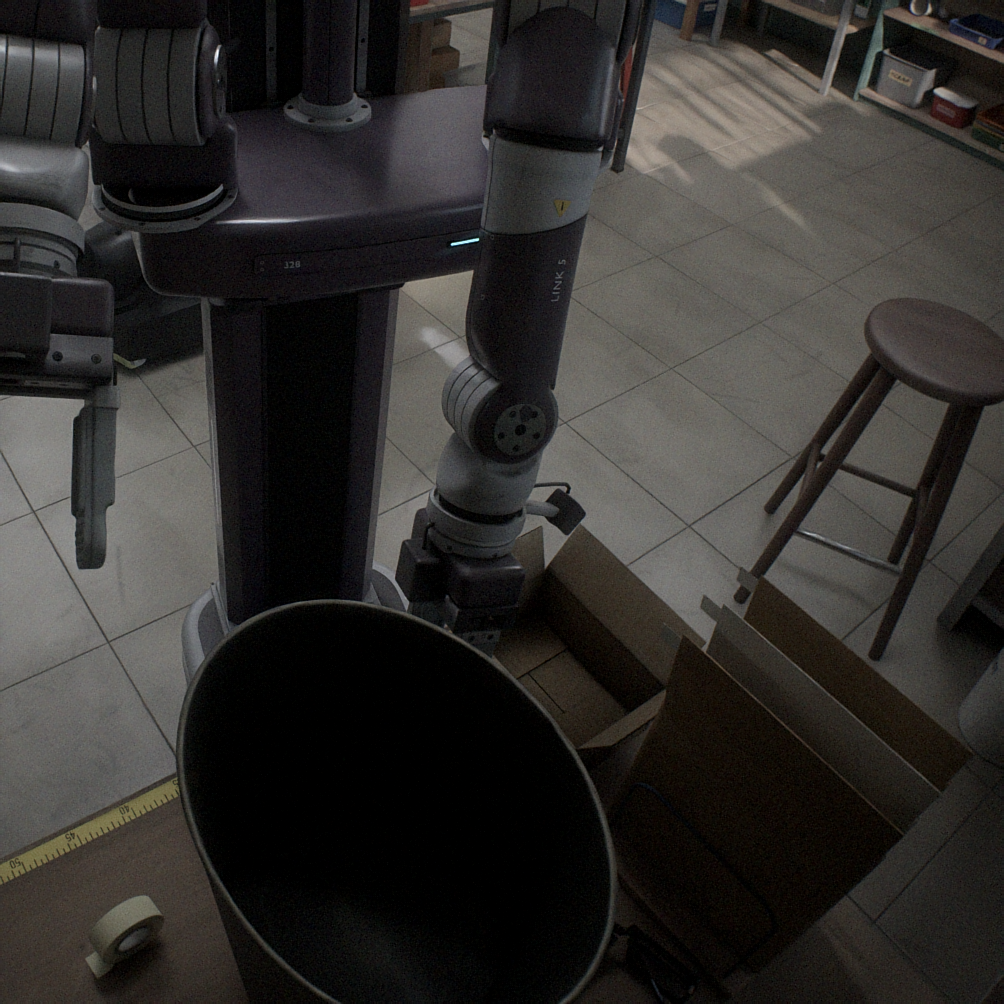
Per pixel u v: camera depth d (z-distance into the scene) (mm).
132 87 739
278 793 655
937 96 3604
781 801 528
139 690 1765
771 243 2962
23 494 2159
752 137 3575
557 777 508
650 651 792
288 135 939
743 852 585
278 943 585
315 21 894
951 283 2792
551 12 545
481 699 557
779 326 2614
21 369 430
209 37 749
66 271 450
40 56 458
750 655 557
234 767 601
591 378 2446
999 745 1525
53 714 1724
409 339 2580
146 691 1763
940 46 3775
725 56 4260
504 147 566
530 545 861
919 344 1512
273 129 950
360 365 1258
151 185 840
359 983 576
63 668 1802
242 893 612
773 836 550
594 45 542
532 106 546
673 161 3397
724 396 2384
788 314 2659
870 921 1362
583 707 834
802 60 4268
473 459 644
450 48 3360
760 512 2074
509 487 631
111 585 1957
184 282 844
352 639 589
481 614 653
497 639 668
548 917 511
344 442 1339
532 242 573
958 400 1419
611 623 823
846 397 1765
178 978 666
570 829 497
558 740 503
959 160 3487
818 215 3108
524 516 661
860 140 3592
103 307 447
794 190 3244
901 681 1712
